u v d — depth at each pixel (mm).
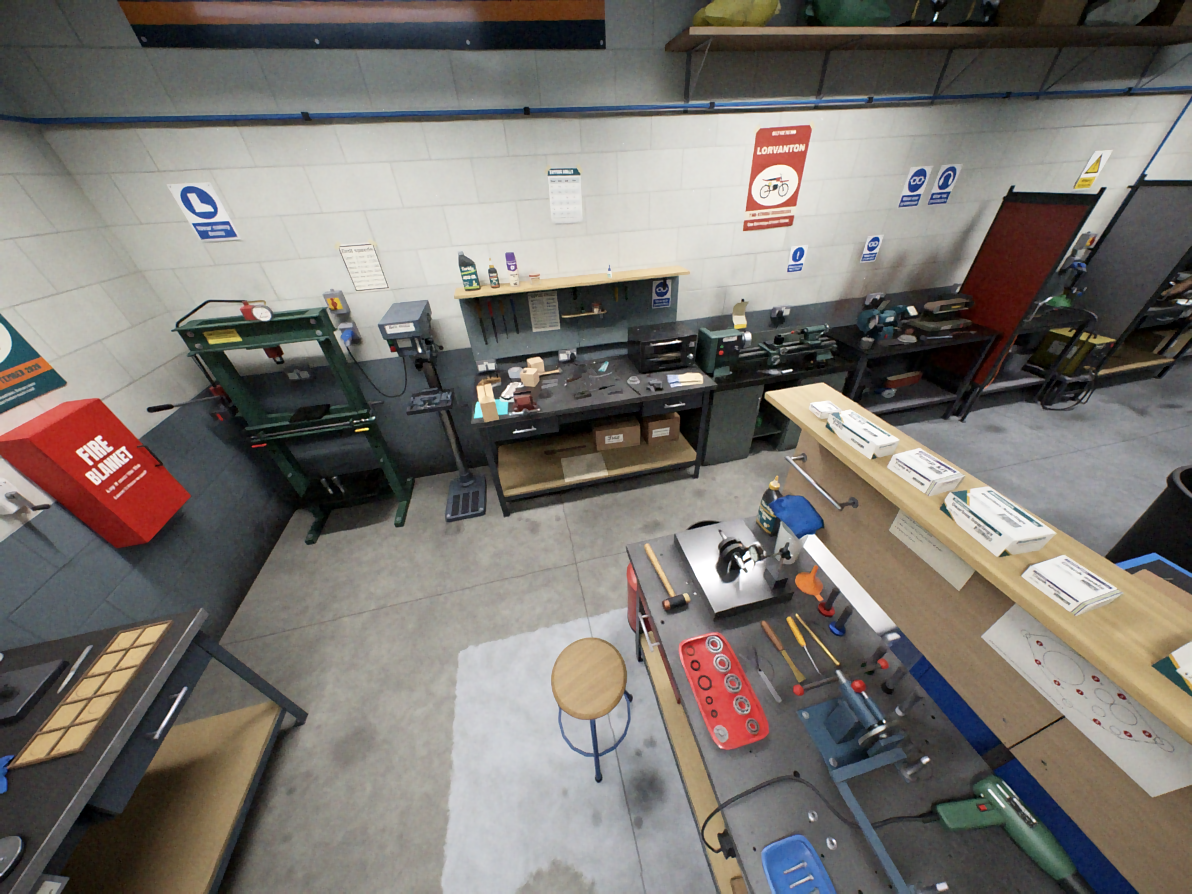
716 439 3223
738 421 3167
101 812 1098
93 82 1808
